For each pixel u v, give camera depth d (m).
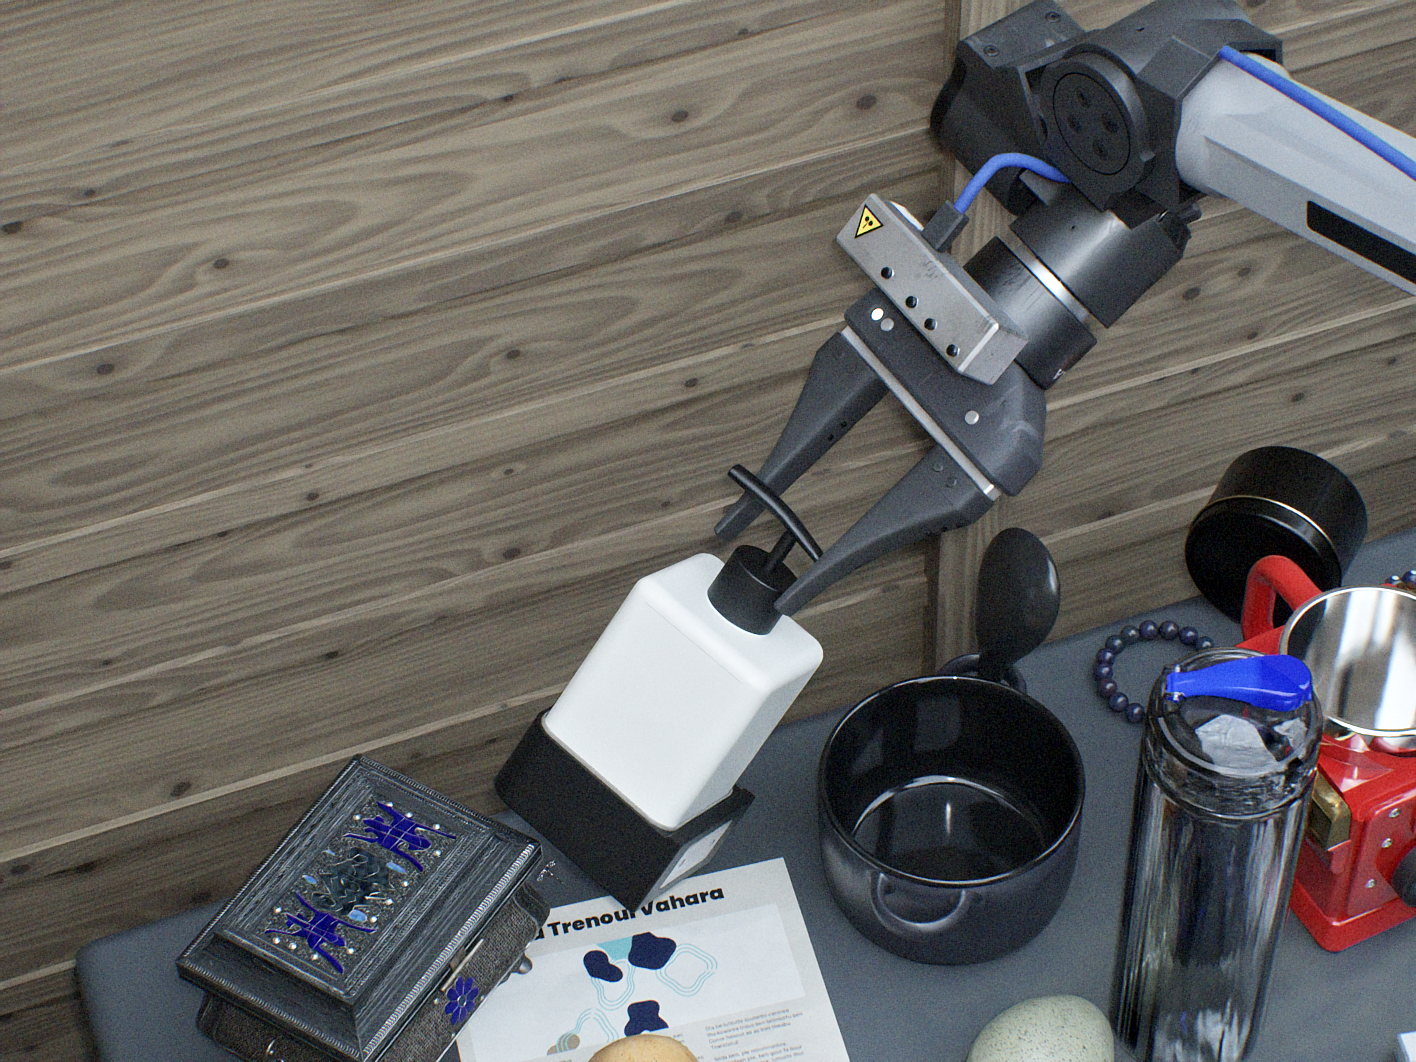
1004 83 1.136
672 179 1.274
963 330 1.097
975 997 1.278
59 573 1.306
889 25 1.255
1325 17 1.347
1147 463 1.545
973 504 1.147
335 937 1.183
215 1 1.122
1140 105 1.063
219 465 1.301
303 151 1.190
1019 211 1.186
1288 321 1.501
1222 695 1.088
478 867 1.213
